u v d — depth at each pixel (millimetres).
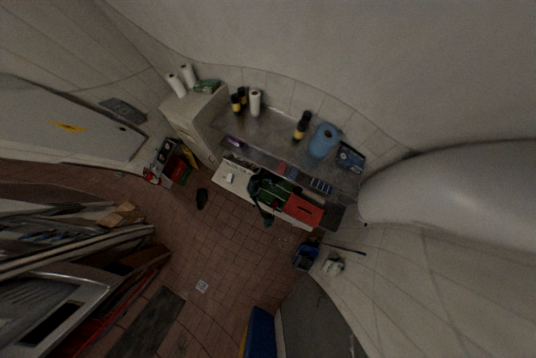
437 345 665
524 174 442
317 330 1119
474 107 492
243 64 773
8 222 1690
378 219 843
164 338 1797
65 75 964
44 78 942
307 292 1512
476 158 480
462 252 668
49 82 950
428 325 681
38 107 903
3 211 1802
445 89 464
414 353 702
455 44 406
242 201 2538
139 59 1112
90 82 1007
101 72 1020
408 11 383
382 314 787
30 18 901
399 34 403
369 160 1031
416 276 724
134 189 2434
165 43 862
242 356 1569
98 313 1619
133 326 1836
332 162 1019
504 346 596
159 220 2286
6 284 1310
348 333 910
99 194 2380
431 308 680
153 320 1837
